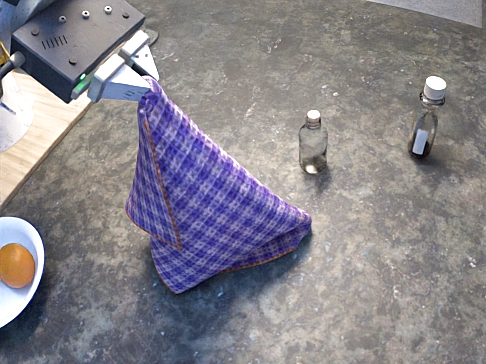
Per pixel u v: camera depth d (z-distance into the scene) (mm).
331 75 745
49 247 578
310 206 581
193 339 482
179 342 481
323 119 679
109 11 334
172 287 505
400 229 544
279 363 456
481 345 436
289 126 676
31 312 516
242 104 718
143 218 448
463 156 607
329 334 471
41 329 500
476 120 650
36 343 488
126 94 339
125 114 734
